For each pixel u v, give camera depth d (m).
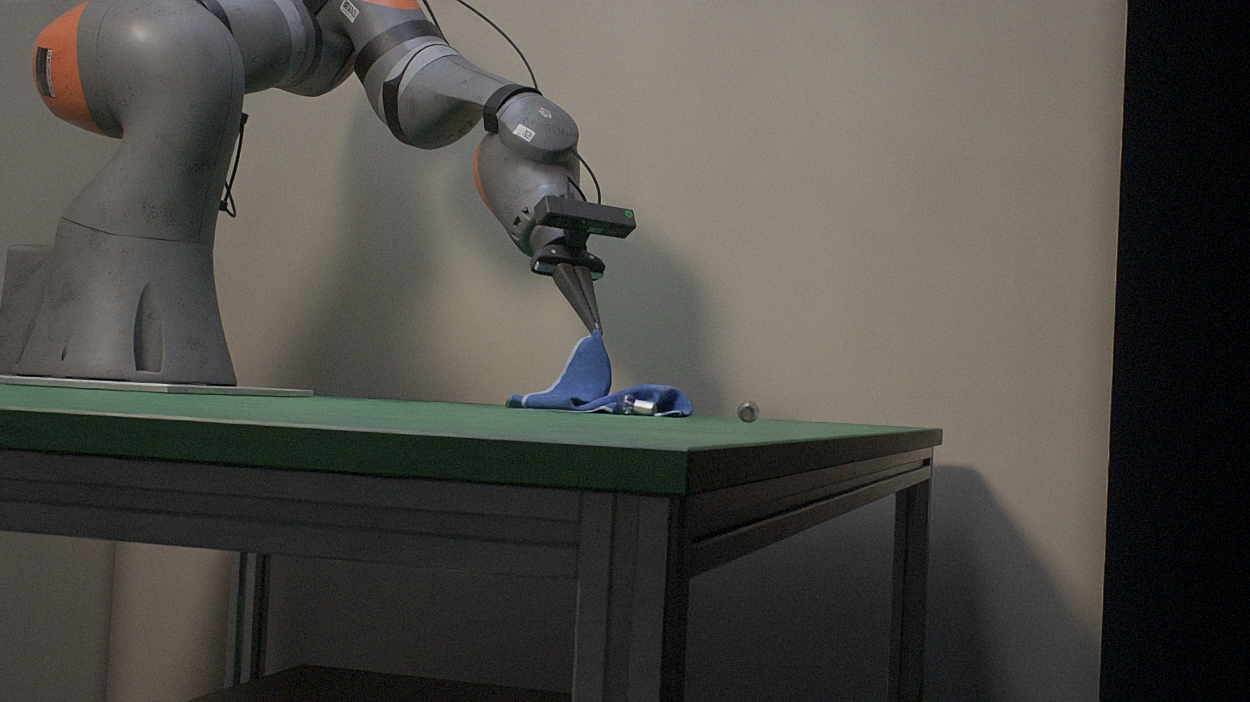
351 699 1.791
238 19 1.851
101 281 1.643
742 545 0.852
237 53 1.728
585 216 1.804
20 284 1.721
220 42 1.696
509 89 1.913
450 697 1.832
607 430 0.931
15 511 0.793
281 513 0.761
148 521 0.771
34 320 1.697
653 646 0.695
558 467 0.701
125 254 1.651
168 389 1.541
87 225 1.656
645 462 0.690
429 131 1.983
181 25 1.667
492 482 0.711
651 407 1.685
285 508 0.761
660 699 0.694
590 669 0.703
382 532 0.735
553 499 0.712
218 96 1.686
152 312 1.655
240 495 0.758
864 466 1.346
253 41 1.862
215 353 1.702
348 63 2.094
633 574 0.709
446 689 1.879
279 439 0.742
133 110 1.663
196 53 1.667
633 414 1.722
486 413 1.338
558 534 0.720
